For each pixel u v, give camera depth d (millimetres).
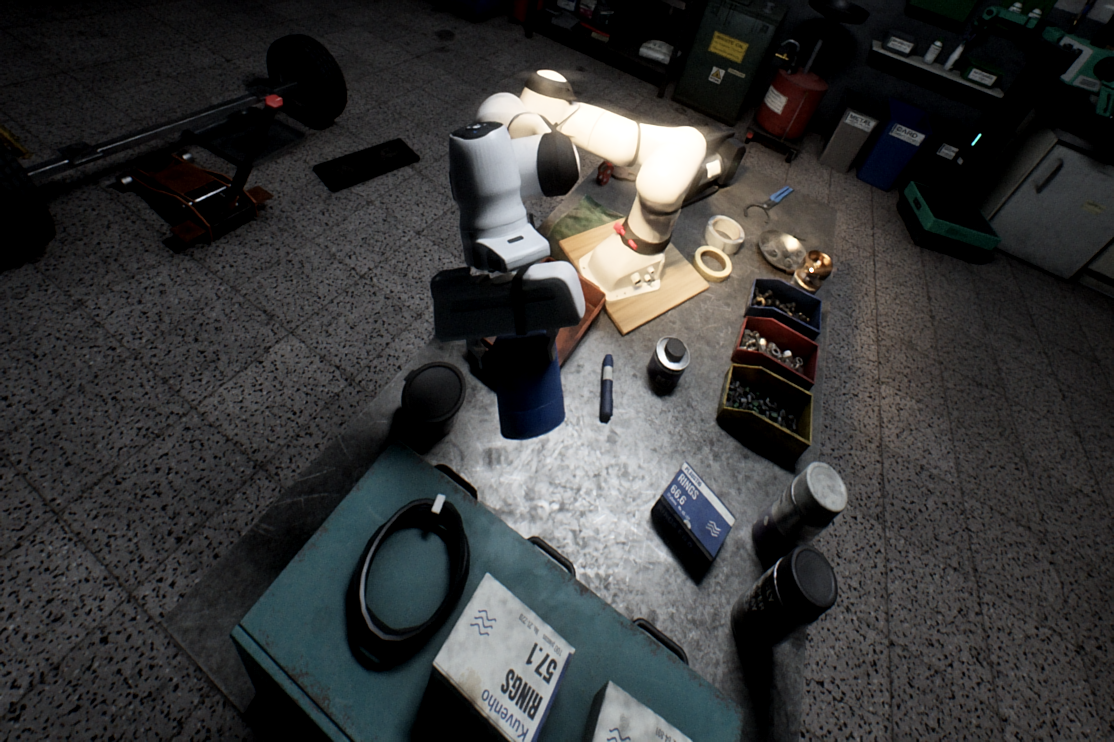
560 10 4411
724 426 980
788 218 1618
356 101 2917
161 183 1970
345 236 2108
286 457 1426
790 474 934
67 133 2199
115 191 2014
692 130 1157
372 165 2464
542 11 4281
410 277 2021
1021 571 1661
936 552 1645
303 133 2512
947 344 2458
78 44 2724
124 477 1306
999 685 1396
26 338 1512
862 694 1309
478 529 570
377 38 3611
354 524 547
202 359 1583
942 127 3623
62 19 2875
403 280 2001
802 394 1012
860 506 1708
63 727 980
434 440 831
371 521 552
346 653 468
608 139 1097
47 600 1105
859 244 2970
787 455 951
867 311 2512
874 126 3430
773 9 3587
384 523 545
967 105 3560
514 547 564
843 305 2505
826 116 4021
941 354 2392
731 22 3514
